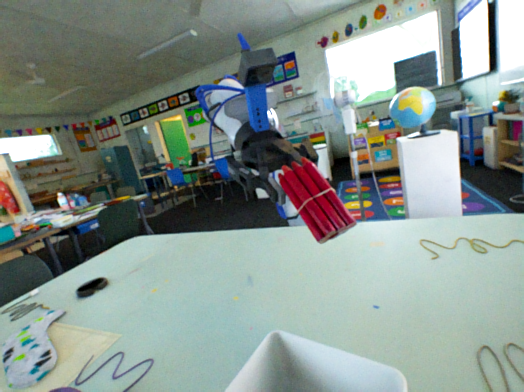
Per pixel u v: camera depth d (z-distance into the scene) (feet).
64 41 12.140
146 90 23.309
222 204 14.098
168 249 2.664
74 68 15.343
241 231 2.688
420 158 5.240
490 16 10.081
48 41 11.824
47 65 14.153
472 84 12.937
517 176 8.340
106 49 13.909
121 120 25.635
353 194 10.411
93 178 27.109
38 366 1.324
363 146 12.665
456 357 0.914
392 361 0.954
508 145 9.067
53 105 21.551
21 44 11.555
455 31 13.507
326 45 16.168
